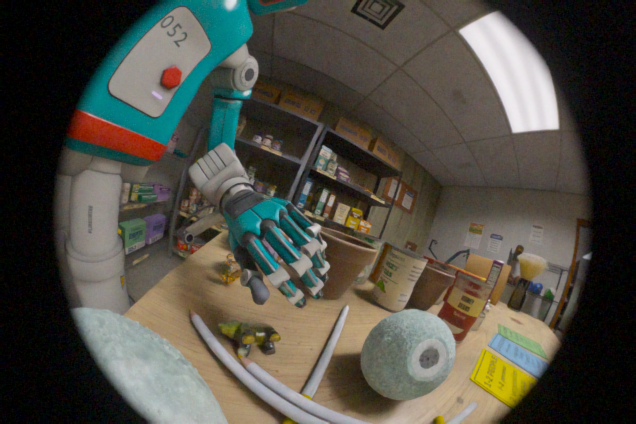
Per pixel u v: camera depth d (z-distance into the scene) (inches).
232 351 2.92
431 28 13.50
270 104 44.69
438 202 102.56
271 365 3.04
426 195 98.15
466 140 46.69
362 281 12.76
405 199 89.49
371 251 7.75
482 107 26.72
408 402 2.08
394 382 2.04
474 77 19.40
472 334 6.23
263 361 3.08
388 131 74.21
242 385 2.00
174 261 40.26
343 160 75.63
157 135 4.16
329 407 2.03
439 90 33.17
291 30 27.55
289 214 4.45
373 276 14.51
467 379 2.33
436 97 36.92
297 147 68.16
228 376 2.06
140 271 24.32
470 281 6.25
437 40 16.12
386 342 2.96
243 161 61.81
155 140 4.18
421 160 85.72
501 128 26.98
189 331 2.67
